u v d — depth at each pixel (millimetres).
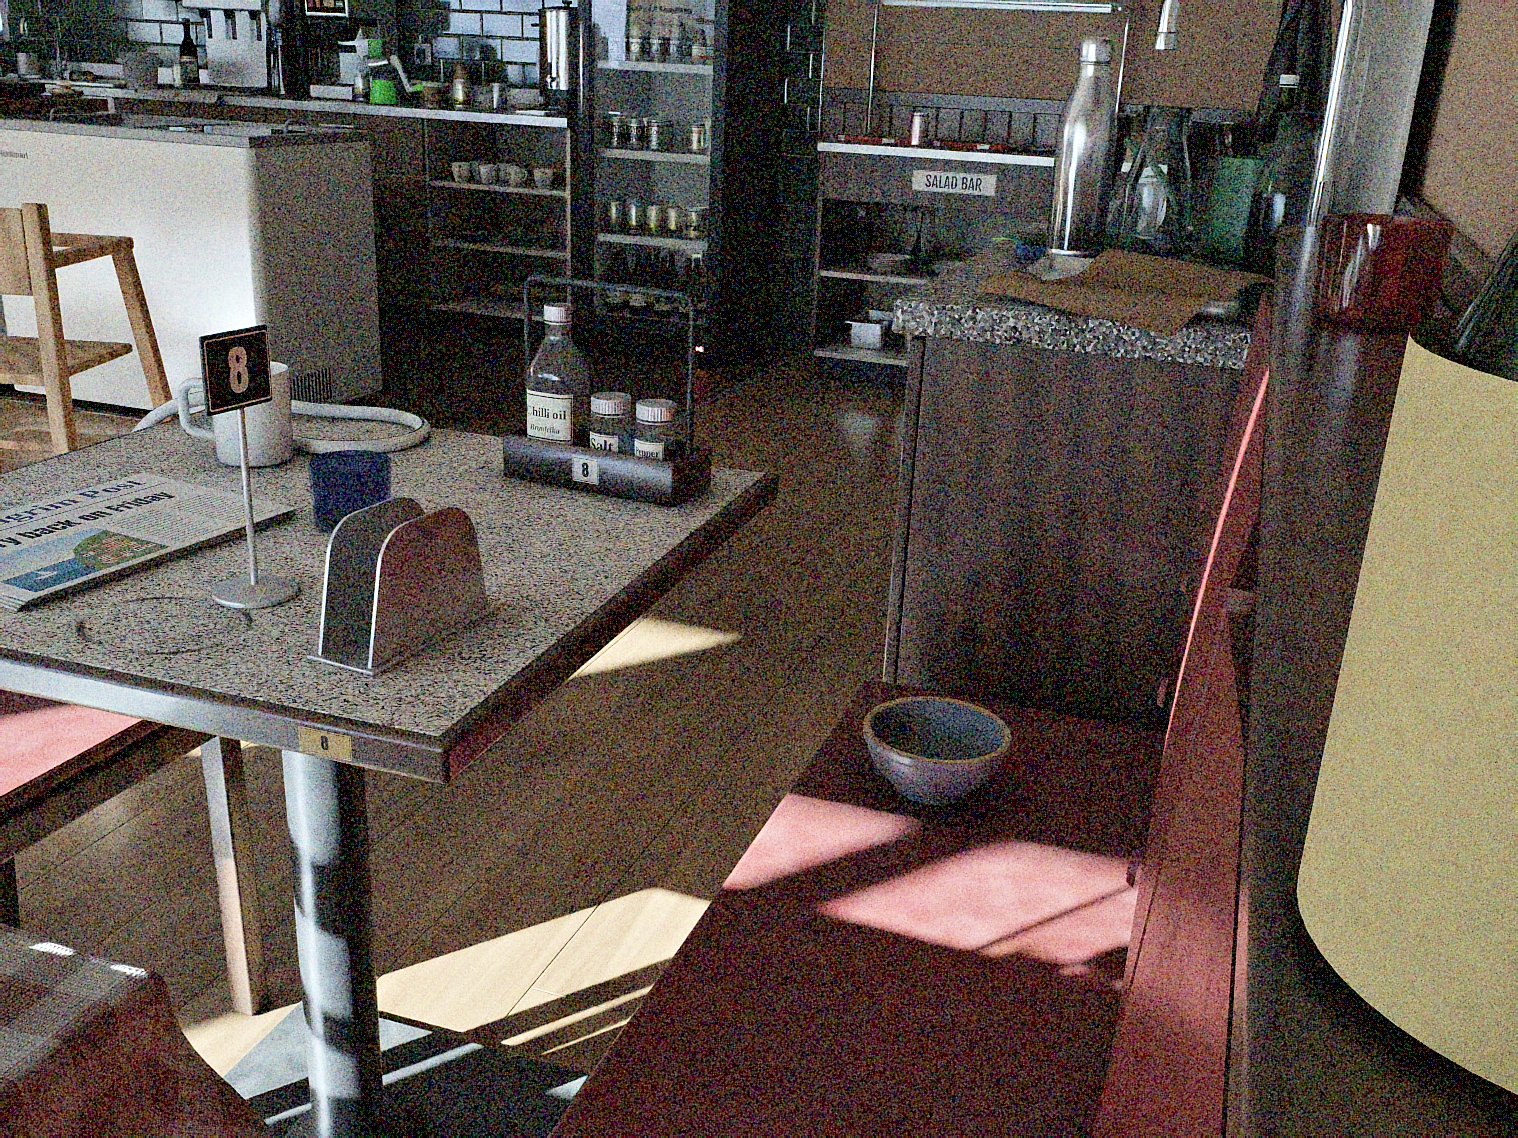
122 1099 656
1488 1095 202
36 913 1952
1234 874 381
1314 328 824
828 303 5442
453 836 2190
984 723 1474
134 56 6056
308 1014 1463
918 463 1712
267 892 2025
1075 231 1931
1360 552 433
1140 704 1715
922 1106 1014
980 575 1731
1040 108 5403
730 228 5408
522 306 5971
